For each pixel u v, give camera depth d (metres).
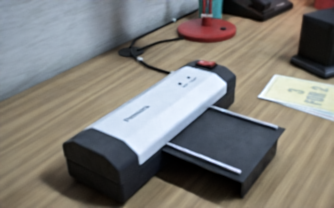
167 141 0.576
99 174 0.528
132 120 0.572
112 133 0.544
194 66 0.731
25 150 0.653
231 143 0.575
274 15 1.224
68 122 0.725
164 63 0.945
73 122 0.724
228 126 0.615
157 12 1.181
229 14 1.270
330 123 0.692
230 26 1.110
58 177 0.589
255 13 1.195
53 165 0.615
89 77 0.891
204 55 0.980
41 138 0.682
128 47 1.038
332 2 1.251
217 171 0.521
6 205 0.541
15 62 0.822
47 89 0.846
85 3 0.937
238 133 0.597
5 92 0.822
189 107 0.619
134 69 0.921
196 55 0.982
